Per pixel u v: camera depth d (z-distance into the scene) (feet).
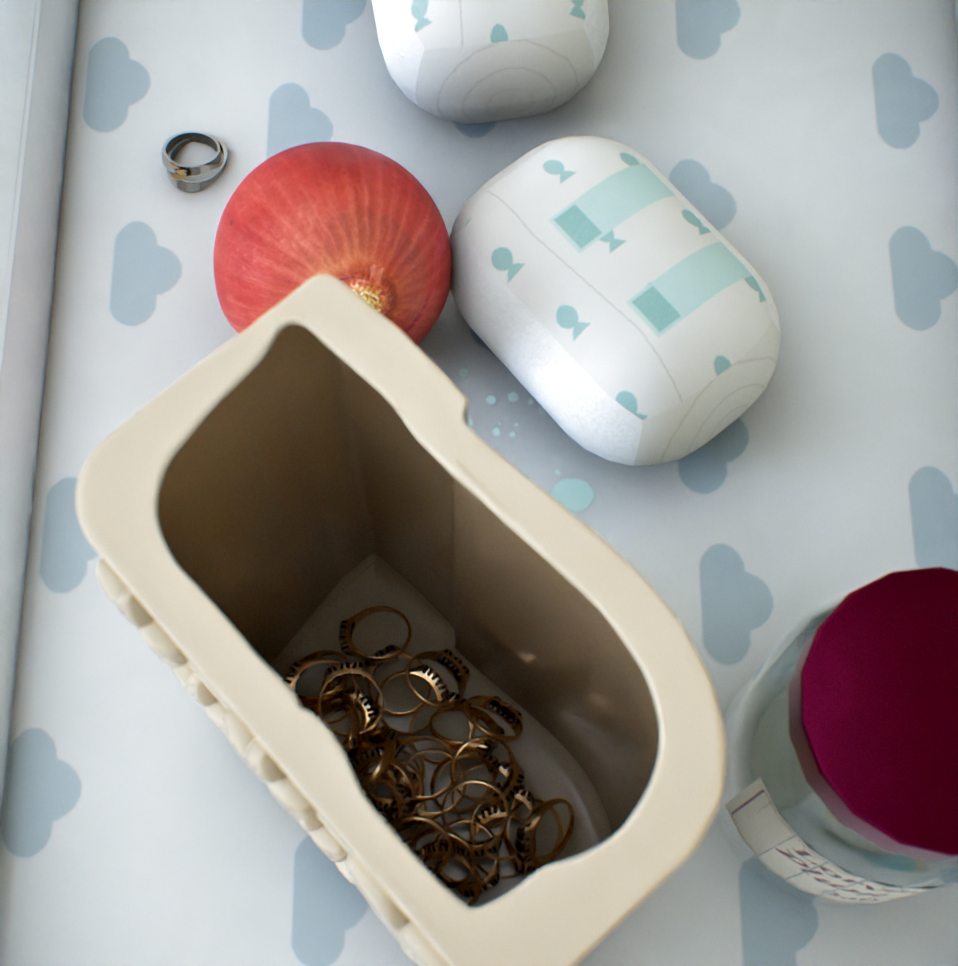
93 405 1.583
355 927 1.417
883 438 1.578
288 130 1.690
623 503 1.553
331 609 1.491
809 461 1.569
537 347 1.443
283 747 0.848
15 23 1.625
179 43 1.726
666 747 0.845
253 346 0.922
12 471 1.500
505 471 0.896
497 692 1.461
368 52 1.724
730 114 1.701
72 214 1.655
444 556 1.266
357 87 1.709
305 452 1.150
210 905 1.423
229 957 1.408
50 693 1.486
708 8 1.746
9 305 1.536
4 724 1.448
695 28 1.737
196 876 1.431
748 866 1.438
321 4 1.744
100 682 1.489
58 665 1.495
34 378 1.552
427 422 0.906
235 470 1.045
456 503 1.040
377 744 1.400
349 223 1.382
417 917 0.819
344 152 1.434
